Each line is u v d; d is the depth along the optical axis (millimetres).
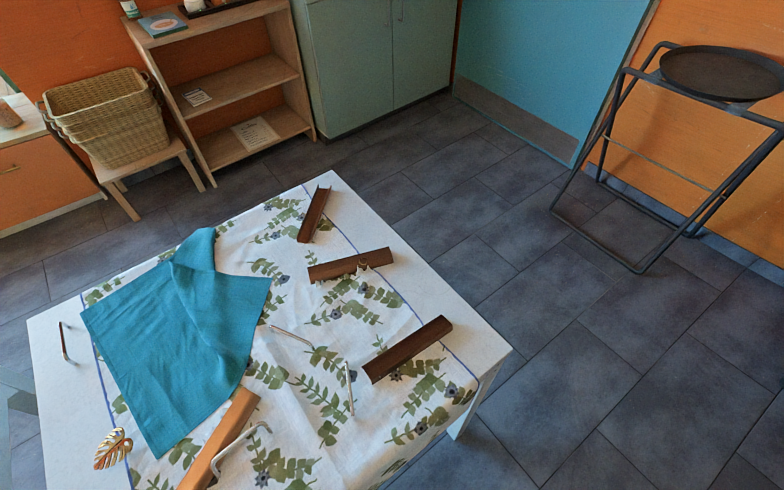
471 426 1367
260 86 2028
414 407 707
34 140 1807
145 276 916
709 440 1319
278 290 880
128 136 1812
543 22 1901
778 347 1515
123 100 1705
